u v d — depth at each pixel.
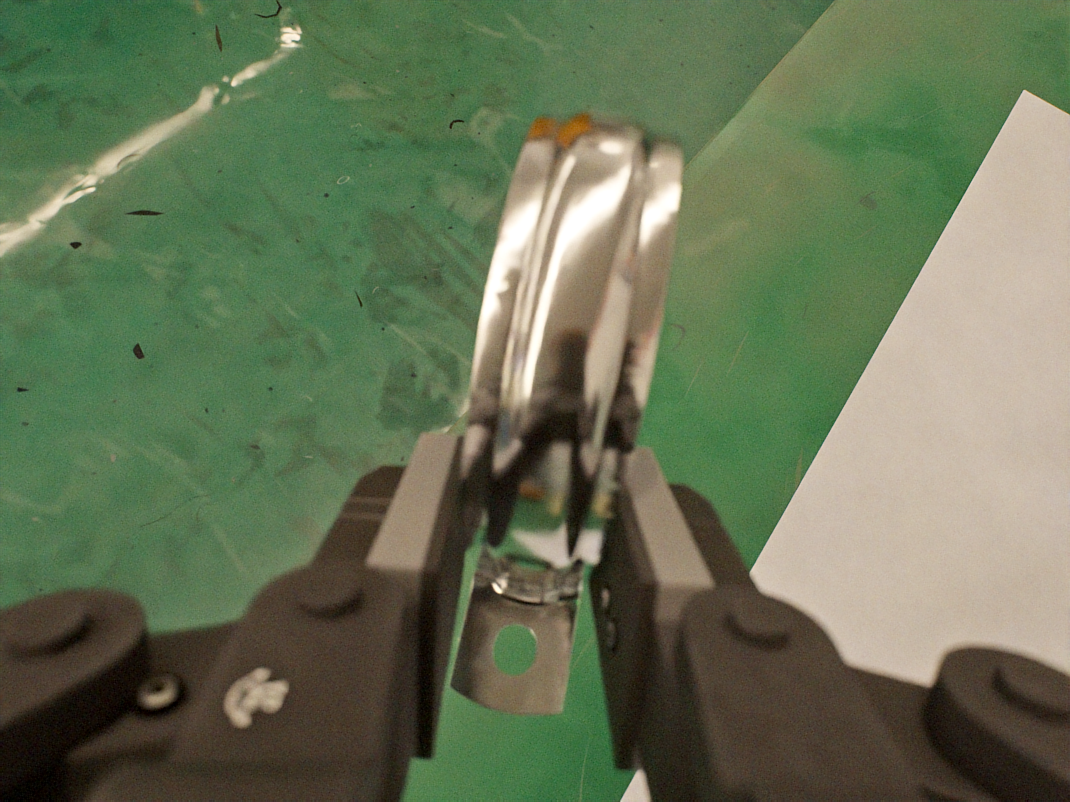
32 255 1.146
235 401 1.084
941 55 0.365
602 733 0.225
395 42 1.403
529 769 0.219
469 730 0.222
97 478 1.019
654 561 0.065
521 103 1.373
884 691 0.055
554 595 0.110
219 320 1.133
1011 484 0.273
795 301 0.297
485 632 0.108
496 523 0.078
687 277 0.296
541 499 0.073
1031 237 0.323
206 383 1.090
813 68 0.352
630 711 0.065
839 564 0.254
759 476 0.265
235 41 1.363
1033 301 0.309
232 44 1.360
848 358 0.289
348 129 1.308
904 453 0.274
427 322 1.169
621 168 0.072
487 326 0.069
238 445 1.058
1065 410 0.289
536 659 0.107
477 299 1.195
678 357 0.281
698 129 1.392
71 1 1.362
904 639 0.246
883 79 0.354
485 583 0.112
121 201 1.201
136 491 1.017
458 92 1.368
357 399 1.104
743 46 1.495
